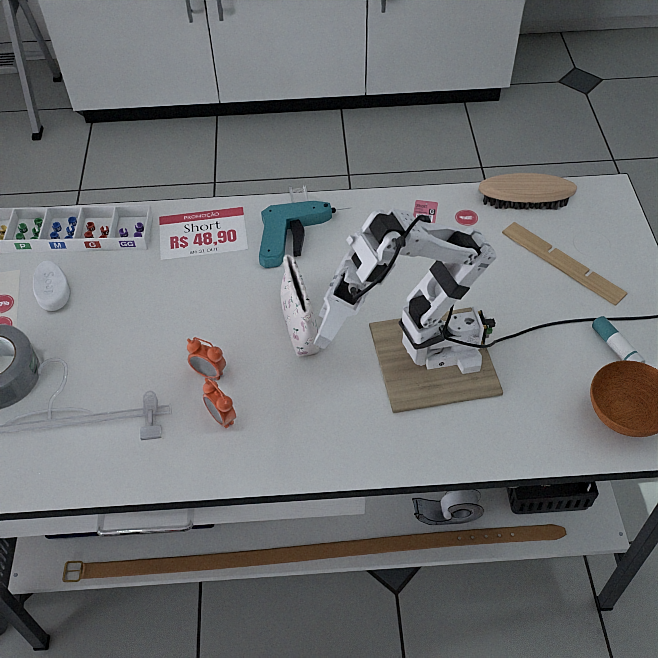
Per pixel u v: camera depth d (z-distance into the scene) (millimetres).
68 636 1648
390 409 1208
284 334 1298
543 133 2582
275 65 2462
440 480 1136
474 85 2562
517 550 1532
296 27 2369
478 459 1155
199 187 2457
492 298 1335
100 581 1510
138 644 1636
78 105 2528
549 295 1337
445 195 1487
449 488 1139
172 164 2523
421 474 1142
